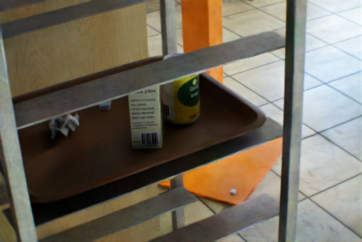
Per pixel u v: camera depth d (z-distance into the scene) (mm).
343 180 2424
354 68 3179
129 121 1270
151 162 1118
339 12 3784
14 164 931
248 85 3070
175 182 1662
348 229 2191
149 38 3558
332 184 2407
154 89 1131
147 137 1174
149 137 1174
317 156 2563
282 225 1296
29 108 984
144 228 1903
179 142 1201
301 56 1128
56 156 1178
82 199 1077
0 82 872
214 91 1337
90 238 1519
